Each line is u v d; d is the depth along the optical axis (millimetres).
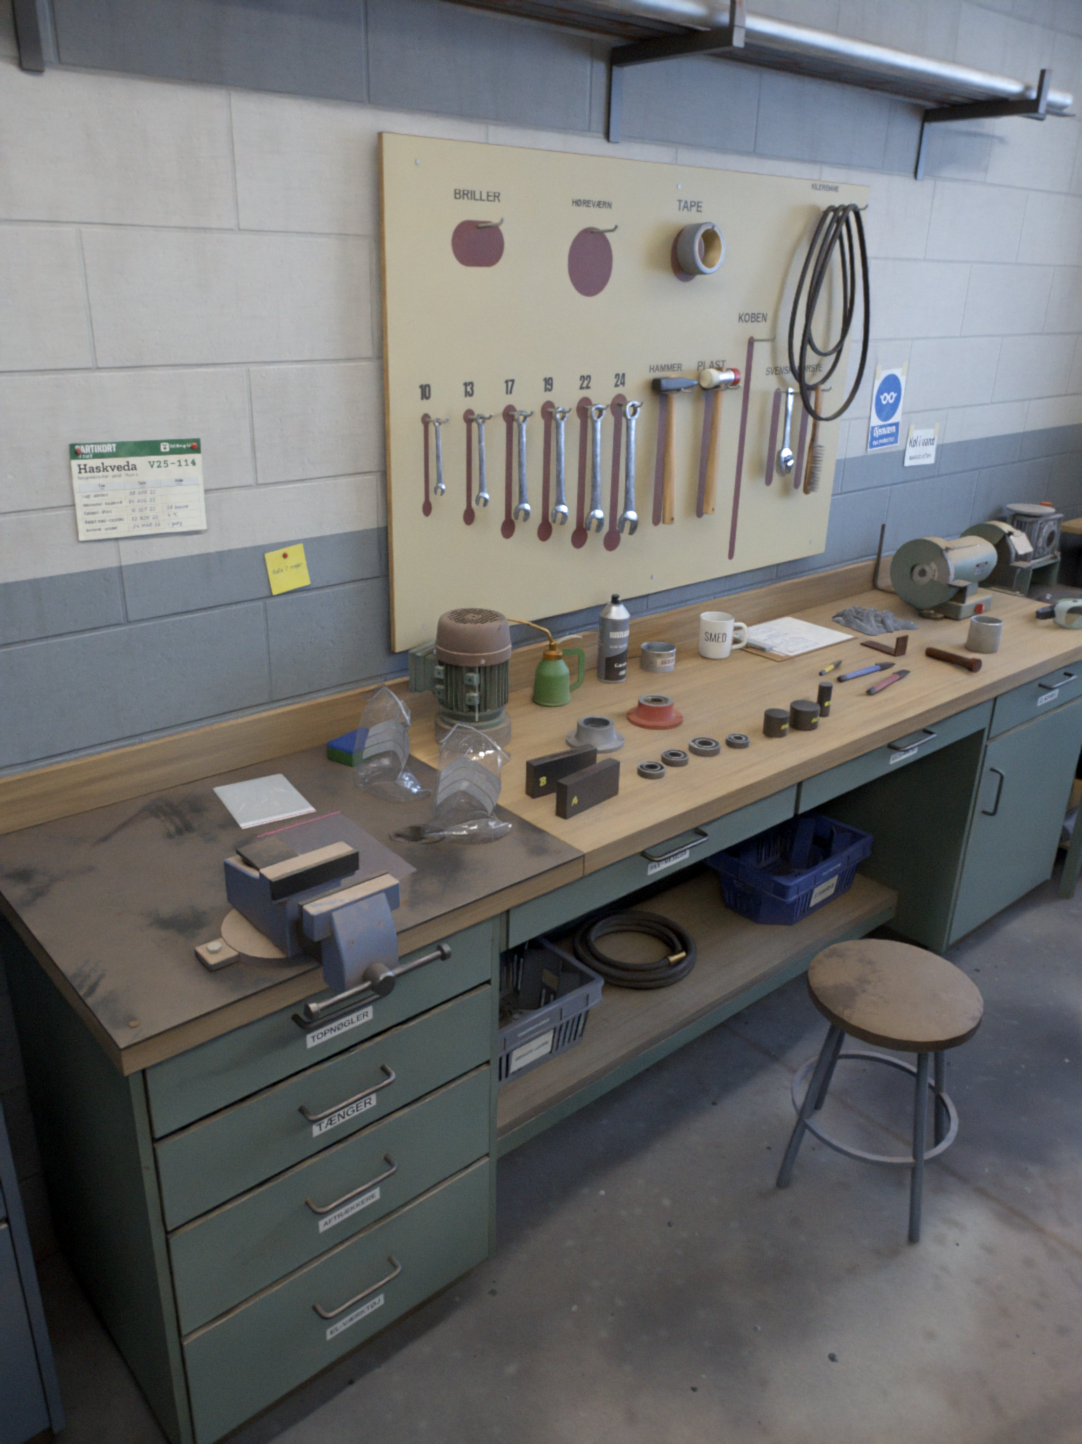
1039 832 3140
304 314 1848
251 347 1805
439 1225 1870
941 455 3310
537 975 2461
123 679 1835
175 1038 1341
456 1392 1855
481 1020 1779
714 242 2304
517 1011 2482
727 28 1888
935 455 3288
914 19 2631
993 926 3228
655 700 2274
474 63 1912
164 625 1853
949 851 2862
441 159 1880
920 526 3355
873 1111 2502
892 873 3014
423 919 1560
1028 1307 2034
